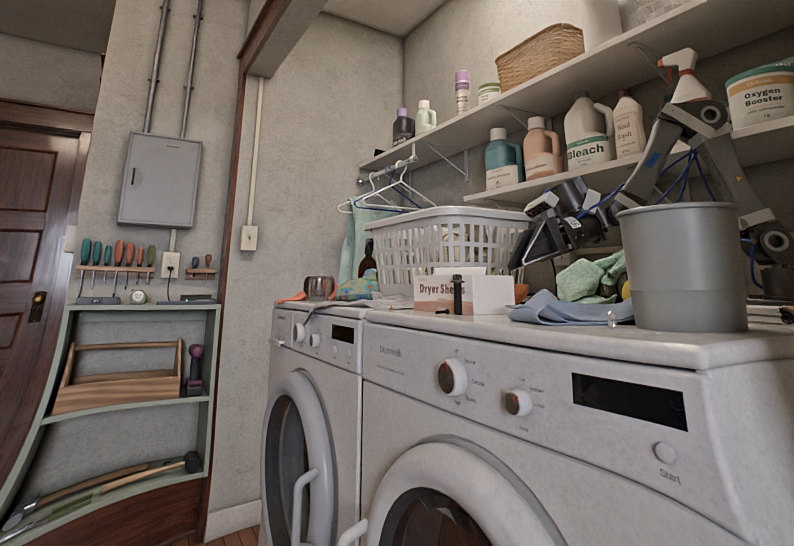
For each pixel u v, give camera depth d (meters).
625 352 0.467
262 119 2.397
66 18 2.768
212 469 1.961
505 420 0.592
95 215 2.021
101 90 2.131
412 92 2.809
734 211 0.556
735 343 0.440
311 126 2.533
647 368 0.445
